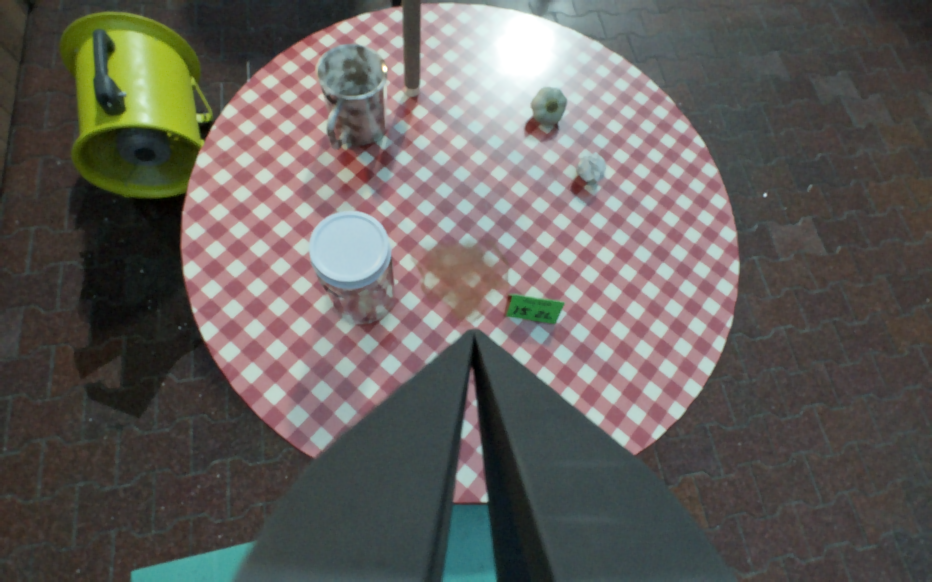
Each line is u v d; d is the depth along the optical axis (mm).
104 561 1354
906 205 2053
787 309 1831
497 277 608
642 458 1593
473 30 742
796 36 2333
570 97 716
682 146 706
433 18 742
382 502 61
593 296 612
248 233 596
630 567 54
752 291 1842
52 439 1444
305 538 55
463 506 583
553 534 58
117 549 1367
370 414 80
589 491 65
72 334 1548
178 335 1582
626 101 724
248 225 599
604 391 573
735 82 2193
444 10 750
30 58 1876
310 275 585
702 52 2236
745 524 1554
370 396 544
